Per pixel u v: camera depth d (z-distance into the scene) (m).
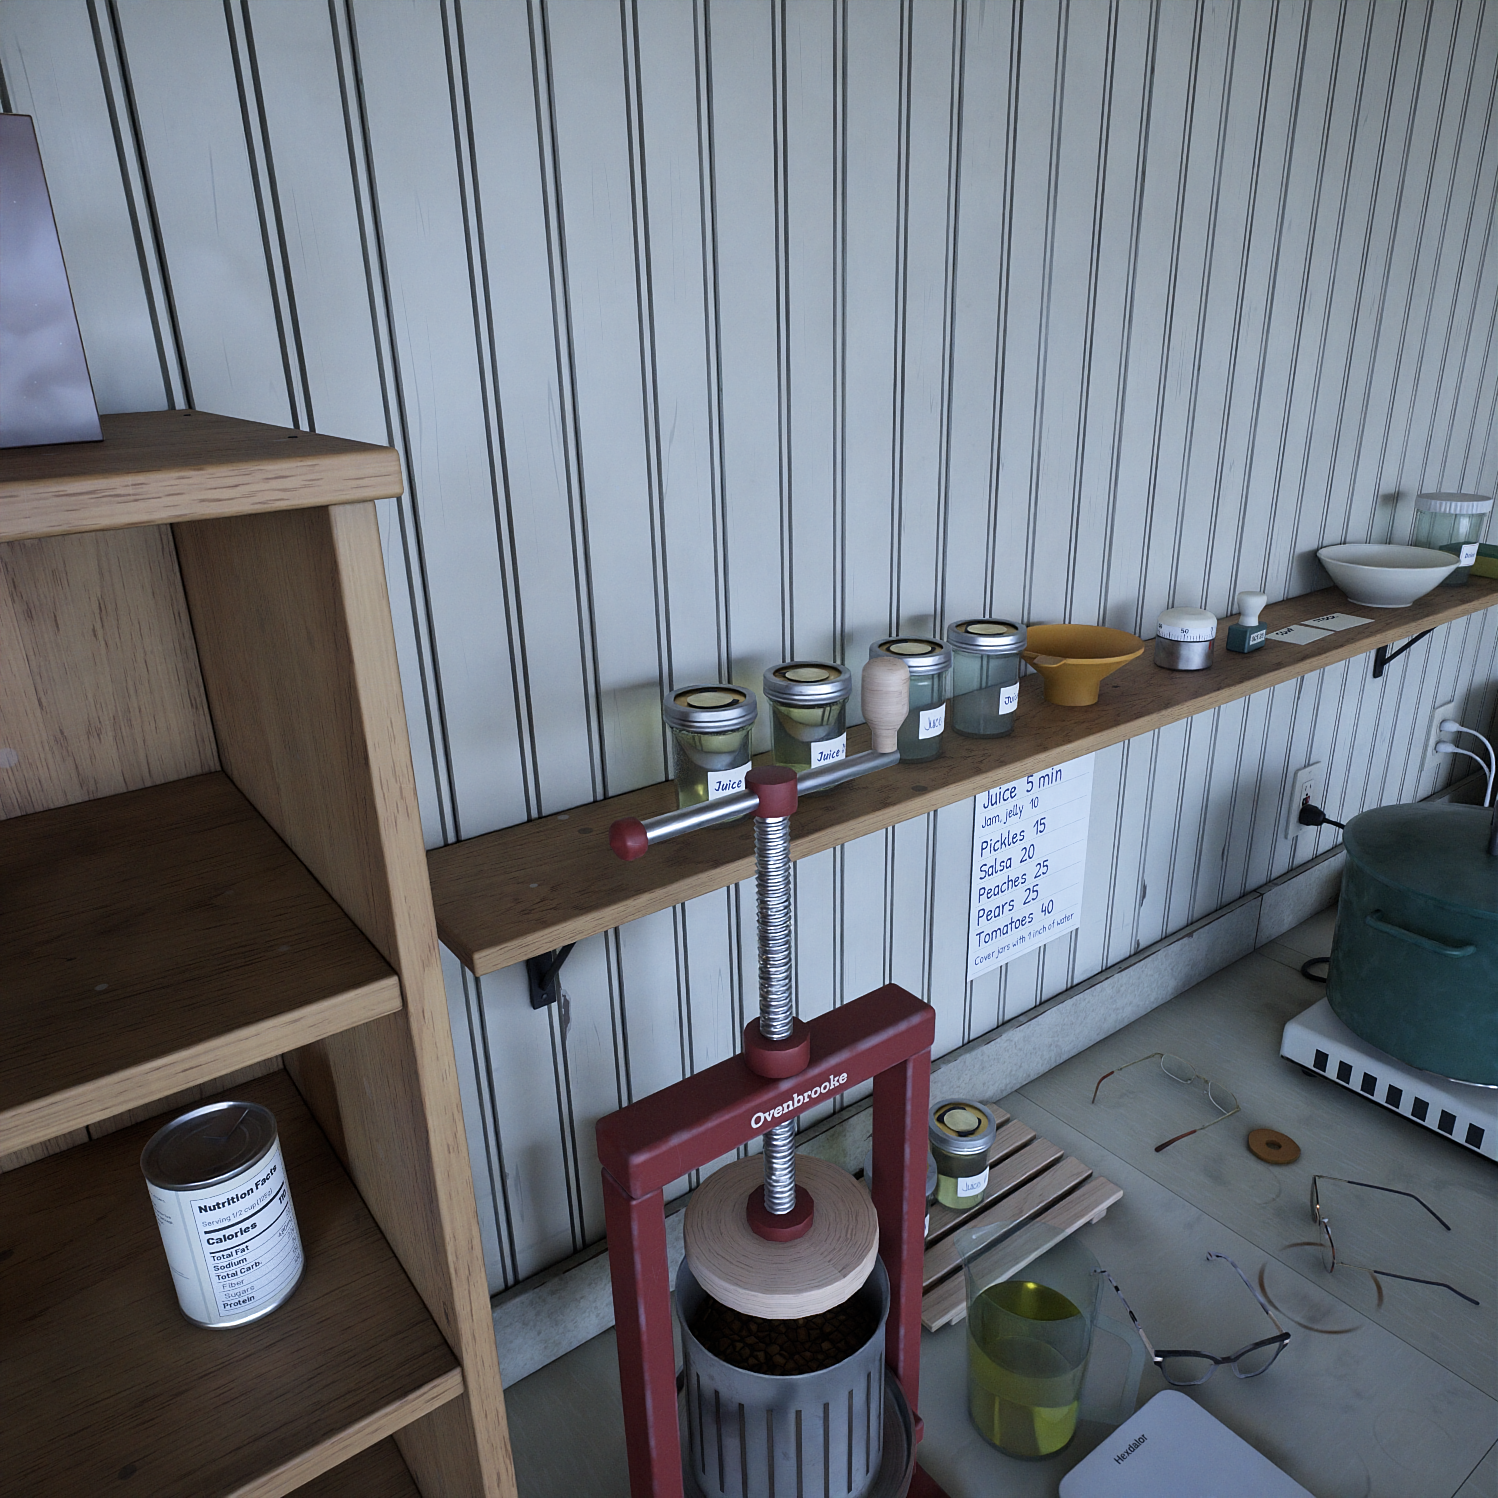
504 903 0.803
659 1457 0.761
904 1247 0.868
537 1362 1.089
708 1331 0.848
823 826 0.908
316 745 0.537
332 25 0.700
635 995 1.059
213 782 0.738
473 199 0.775
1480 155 1.544
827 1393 0.765
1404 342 1.560
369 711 0.465
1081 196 1.117
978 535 1.162
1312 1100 1.430
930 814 1.241
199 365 0.705
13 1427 0.572
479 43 0.750
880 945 1.251
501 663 0.883
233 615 0.619
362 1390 0.586
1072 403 1.193
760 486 0.984
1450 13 1.407
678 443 0.923
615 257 0.847
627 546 0.921
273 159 0.698
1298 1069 1.488
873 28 0.925
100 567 0.685
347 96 0.713
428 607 0.838
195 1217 0.596
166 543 0.703
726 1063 0.747
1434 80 1.427
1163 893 1.585
